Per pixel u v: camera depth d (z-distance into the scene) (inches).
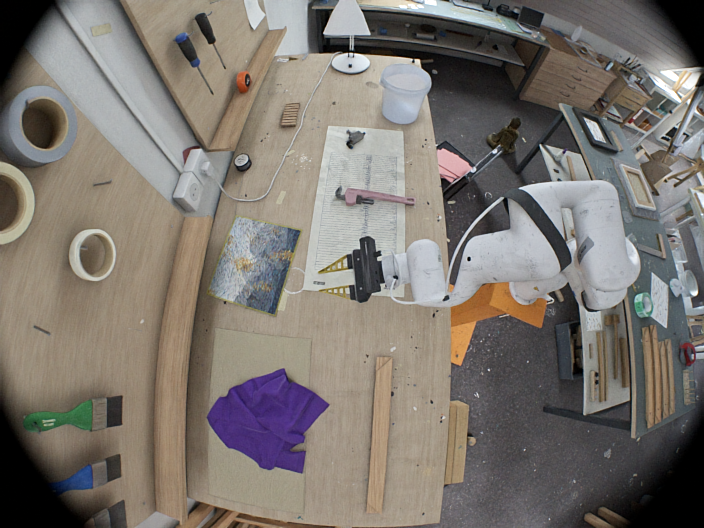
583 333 47.86
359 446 25.53
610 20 59.71
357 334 30.15
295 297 31.46
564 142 90.78
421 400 27.52
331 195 36.28
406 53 106.08
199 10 20.33
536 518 43.81
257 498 22.40
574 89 84.20
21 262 8.26
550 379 59.15
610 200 11.48
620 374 43.70
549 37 73.80
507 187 80.31
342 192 36.48
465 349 62.26
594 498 43.70
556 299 67.34
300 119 41.47
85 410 10.61
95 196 13.85
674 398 27.80
